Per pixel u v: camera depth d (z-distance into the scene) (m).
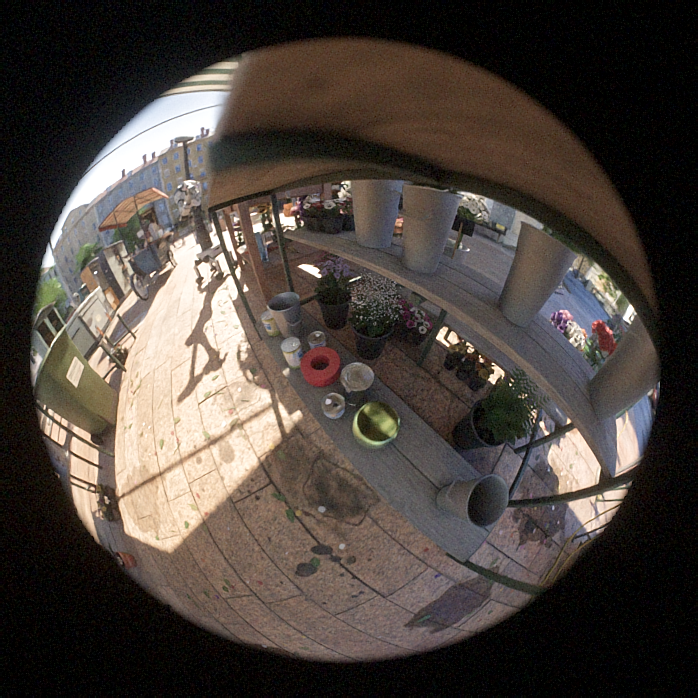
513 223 3.446
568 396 0.142
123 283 2.177
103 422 0.352
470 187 0.128
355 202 0.396
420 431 0.522
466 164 0.084
